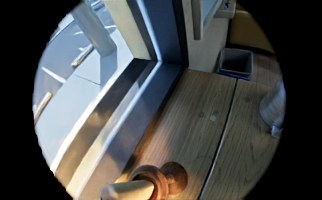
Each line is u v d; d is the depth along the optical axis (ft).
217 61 3.609
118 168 0.712
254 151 0.604
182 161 0.704
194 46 1.210
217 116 0.783
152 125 0.861
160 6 0.662
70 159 1.022
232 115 0.754
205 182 0.625
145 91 0.988
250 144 0.631
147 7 0.706
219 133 0.723
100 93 1.392
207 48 1.794
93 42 7.166
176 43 0.861
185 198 0.593
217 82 0.921
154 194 0.282
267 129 0.635
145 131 0.799
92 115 1.237
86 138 1.098
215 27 1.936
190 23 0.948
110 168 0.725
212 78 0.955
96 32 6.693
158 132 0.849
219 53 3.540
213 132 0.738
